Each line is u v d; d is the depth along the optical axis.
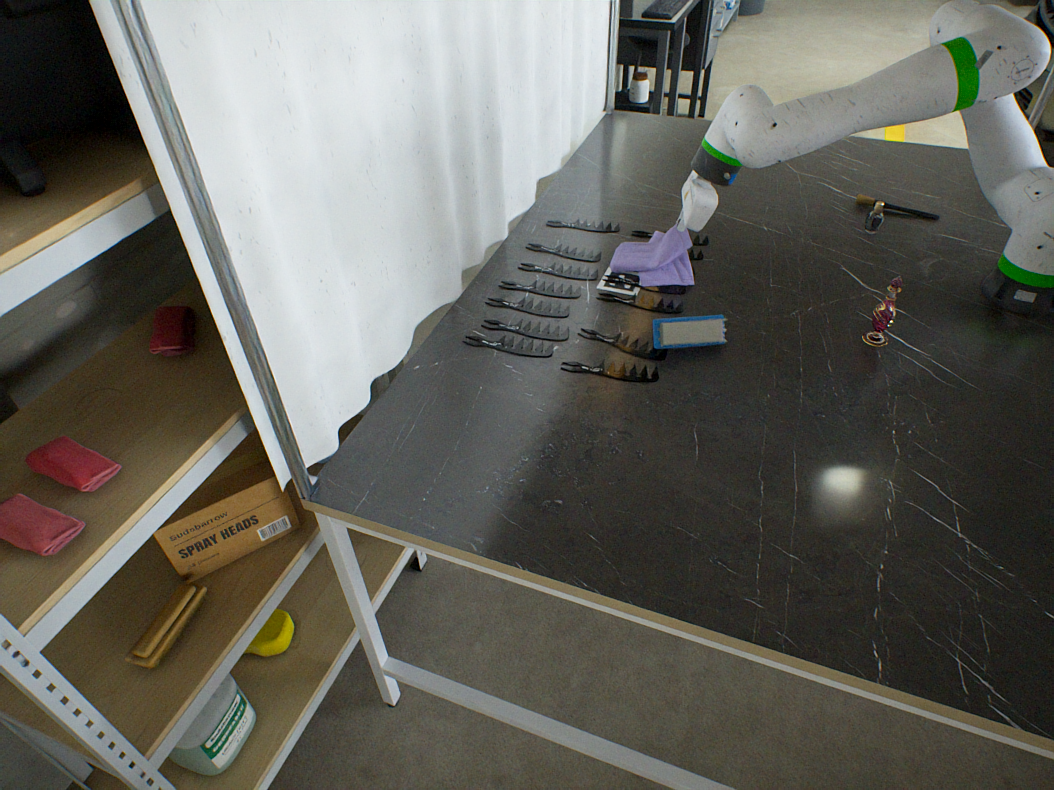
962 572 1.062
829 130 1.299
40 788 1.571
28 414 1.160
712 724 1.706
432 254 1.531
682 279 1.670
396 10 1.198
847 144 2.224
